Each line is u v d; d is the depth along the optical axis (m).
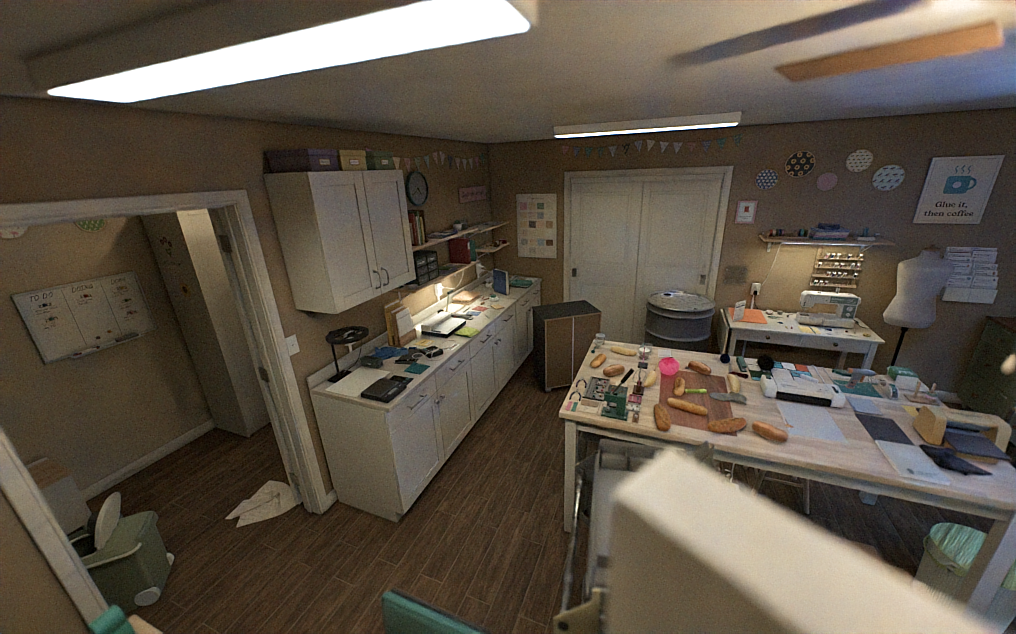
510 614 1.973
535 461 2.997
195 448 3.297
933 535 1.907
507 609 1.996
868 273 3.427
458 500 2.670
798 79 0.964
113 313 2.831
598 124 2.728
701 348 3.720
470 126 2.631
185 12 0.682
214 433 3.483
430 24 0.609
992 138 2.878
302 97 1.458
